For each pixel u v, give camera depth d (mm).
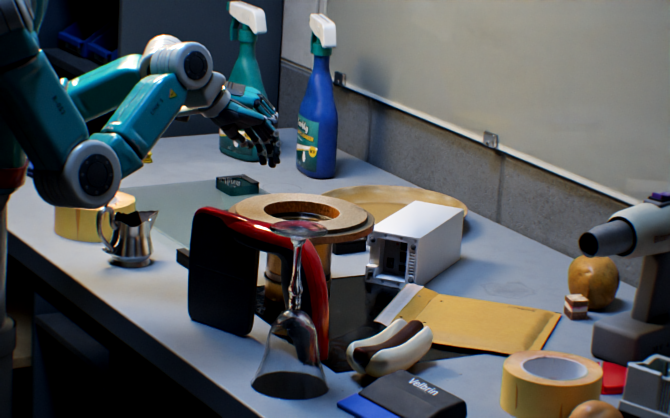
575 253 2939
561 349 2532
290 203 2700
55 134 2203
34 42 2159
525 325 2582
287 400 2299
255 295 2486
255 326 2548
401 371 2322
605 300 2682
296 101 3641
